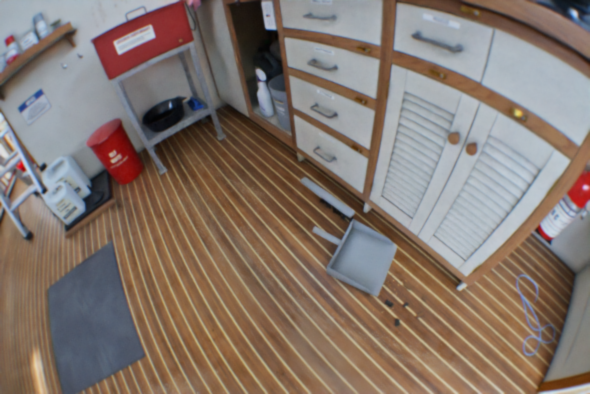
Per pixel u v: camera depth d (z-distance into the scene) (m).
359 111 0.708
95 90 1.140
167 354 0.688
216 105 1.819
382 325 0.702
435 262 0.817
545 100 0.249
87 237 1.096
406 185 0.712
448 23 0.338
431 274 0.788
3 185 1.502
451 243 0.653
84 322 0.750
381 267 0.843
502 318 0.592
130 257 0.989
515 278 0.675
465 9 0.281
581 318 0.355
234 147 1.448
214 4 1.015
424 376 0.549
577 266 0.544
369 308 0.751
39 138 0.992
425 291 0.750
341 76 0.683
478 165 0.459
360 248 0.910
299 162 1.286
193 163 1.398
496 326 0.582
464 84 0.389
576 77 0.169
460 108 0.428
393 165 0.714
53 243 1.086
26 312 0.738
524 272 0.676
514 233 0.425
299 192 1.146
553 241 0.669
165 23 0.900
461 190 0.538
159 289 0.873
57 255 1.019
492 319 0.605
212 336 0.738
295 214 1.064
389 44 0.486
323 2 0.551
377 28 0.483
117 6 0.929
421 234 0.751
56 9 0.669
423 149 0.587
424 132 0.555
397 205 0.794
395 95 0.564
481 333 0.586
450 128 0.481
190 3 1.076
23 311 0.738
